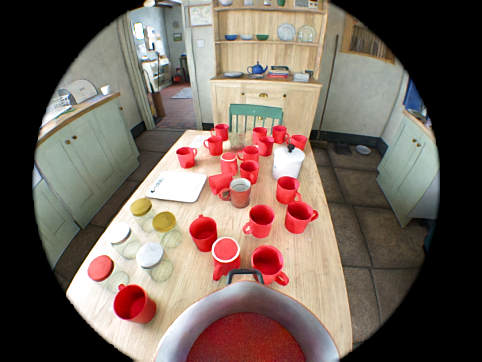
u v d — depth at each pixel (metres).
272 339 0.353
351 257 1.273
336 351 0.238
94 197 1.525
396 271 1.150
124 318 0.347
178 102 4.159
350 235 1.418
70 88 1.358
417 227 1.423
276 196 0.694
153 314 0.398
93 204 1.584
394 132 2.076
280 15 1.698
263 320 0.384
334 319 0.391
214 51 1.911
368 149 2.376
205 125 2.785
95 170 1.510
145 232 0.593
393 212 1.578
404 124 1.425
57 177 1.155
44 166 1.025
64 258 1.245
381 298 1.023
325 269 0.491
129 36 2.070
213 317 0.371
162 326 0.388
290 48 1.907
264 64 2.074
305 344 0.320
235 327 0.374
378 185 1.875
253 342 0.350
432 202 1.188
